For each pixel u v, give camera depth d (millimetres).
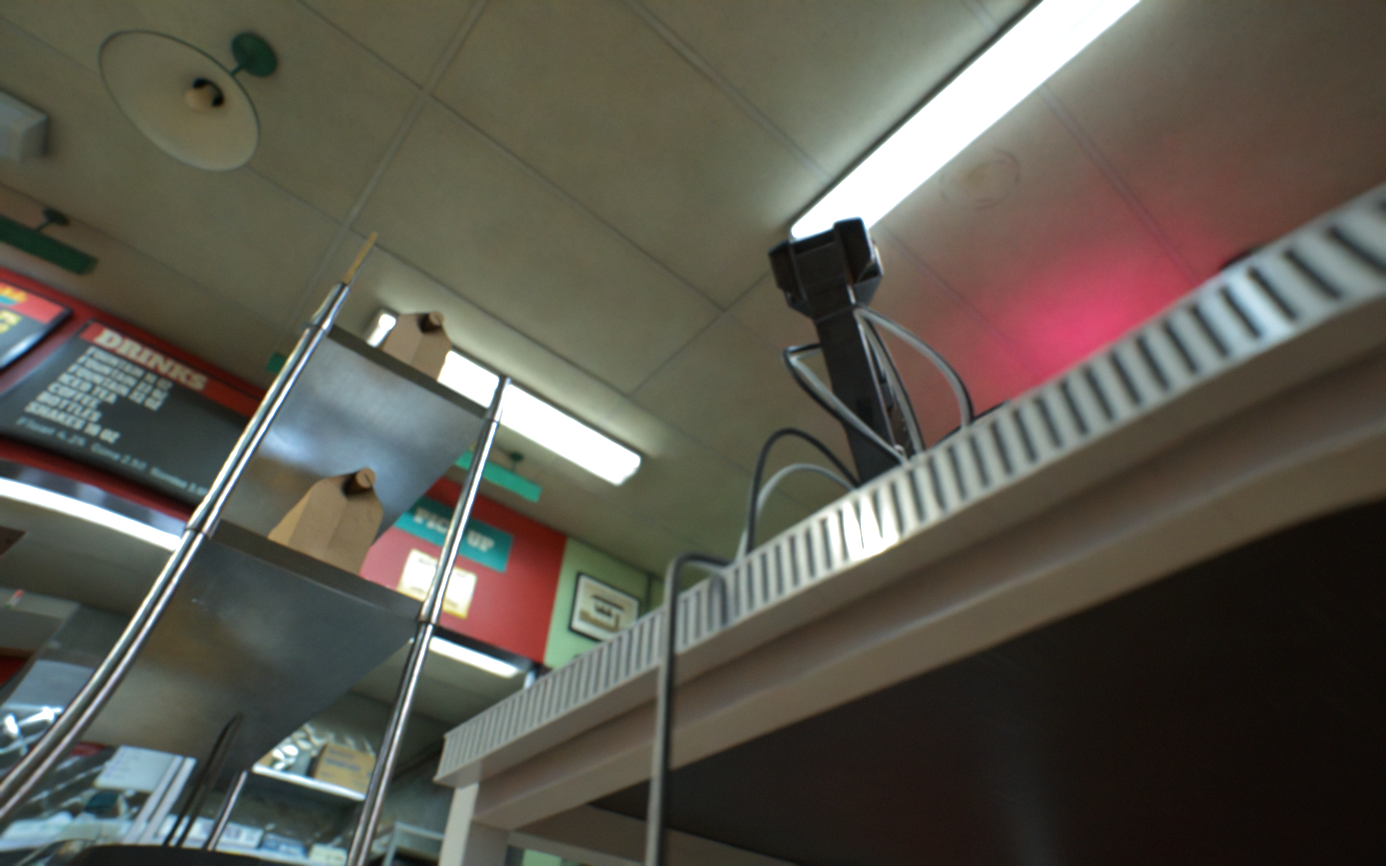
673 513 3669
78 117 2307
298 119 2278
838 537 421
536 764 632
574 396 3101
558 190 2425
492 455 3394
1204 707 561
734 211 2463
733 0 2008
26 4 2114
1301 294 286
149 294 2785
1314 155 2270
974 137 2159
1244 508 318
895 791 709
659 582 4090
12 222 2452
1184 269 2561
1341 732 574
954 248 2540
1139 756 635
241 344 2954
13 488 3519
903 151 2197
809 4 2009
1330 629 471
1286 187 2339
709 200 2437
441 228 2547
